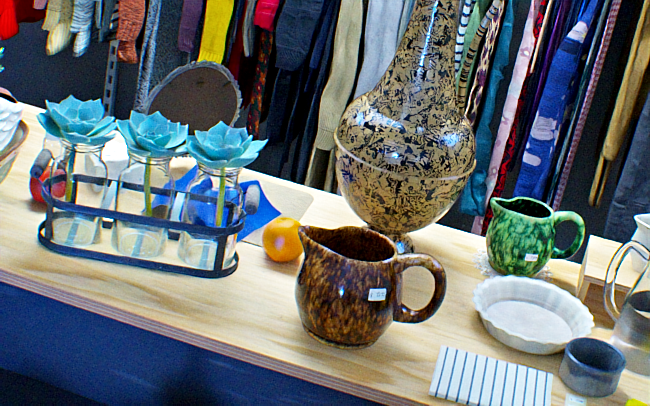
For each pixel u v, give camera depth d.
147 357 1.927
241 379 1.904
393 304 1.609
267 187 2.032
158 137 1.642
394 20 2.780
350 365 1.593
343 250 1.697
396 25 2.783
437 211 1.834
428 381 1.598
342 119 1.836
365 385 1.557
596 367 1.711
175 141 1.703
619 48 3.384
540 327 1.785
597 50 2.822
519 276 1.919
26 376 1.997
